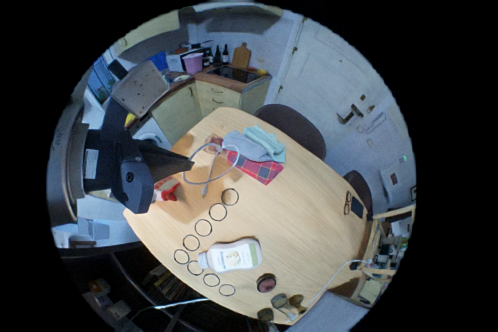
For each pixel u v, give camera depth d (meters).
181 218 0.364
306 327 0.161
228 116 0.477
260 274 0.325
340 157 1.104
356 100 0.405
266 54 0.654
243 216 0.375
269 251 0.347
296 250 0.348
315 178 0.420
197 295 0.430
